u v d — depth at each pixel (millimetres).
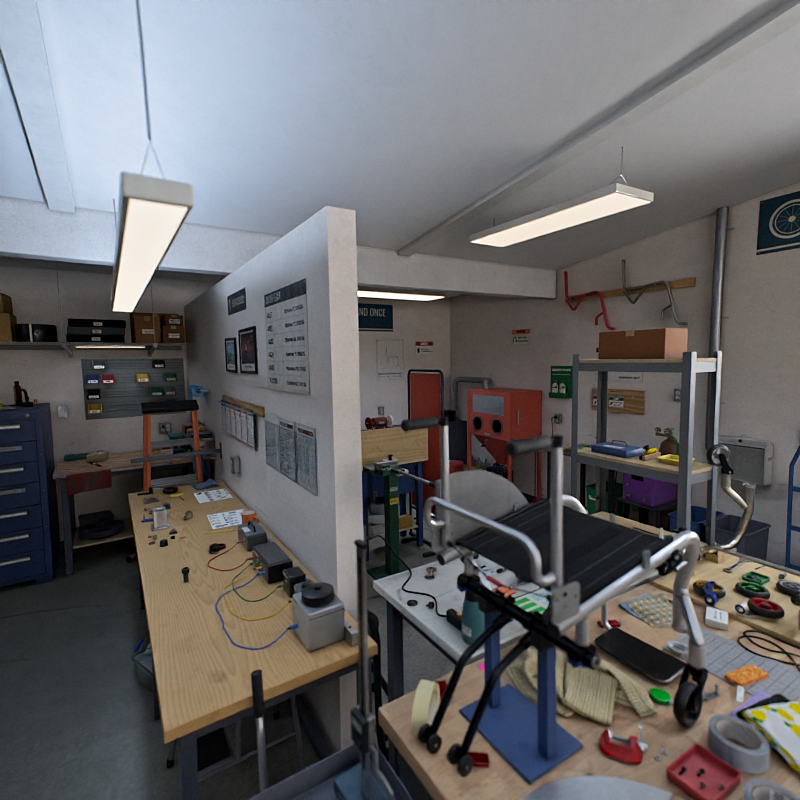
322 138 2369
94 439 4674
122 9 1591
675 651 1459
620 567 1072
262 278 2520
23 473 3821
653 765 1087
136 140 2288
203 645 1611
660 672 1357
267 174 2676
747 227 3726
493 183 3008
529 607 1717
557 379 5318
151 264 1529
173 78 1903
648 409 4459
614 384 4737
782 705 1206
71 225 2914
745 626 1621
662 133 2610
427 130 2372
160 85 1937
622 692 1281
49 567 3952
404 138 2425
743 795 1023
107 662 2909
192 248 3270
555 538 930
